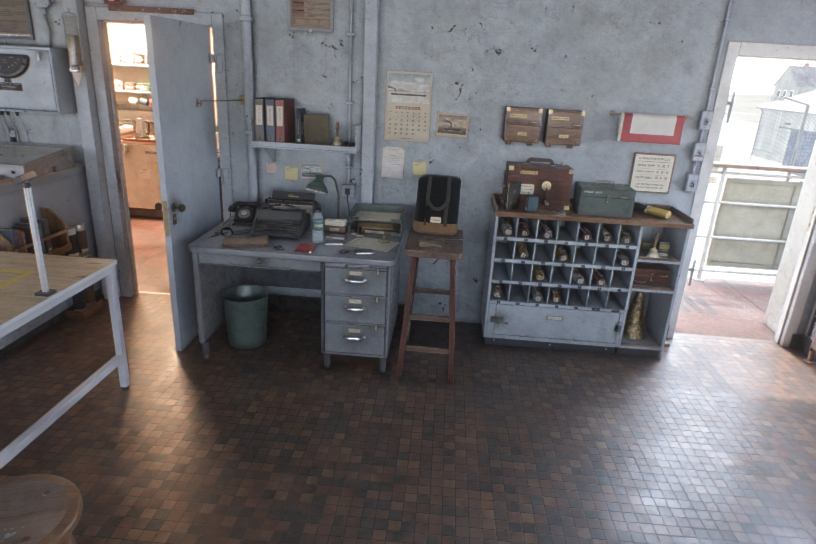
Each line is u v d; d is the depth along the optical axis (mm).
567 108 3664
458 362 3625
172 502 2356
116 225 4128
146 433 2775
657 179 3767
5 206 3303
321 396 3168
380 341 3361
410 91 3688
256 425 2884
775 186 5123
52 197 3695
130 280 4290
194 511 2316
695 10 3429
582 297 3806
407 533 2268
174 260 3359
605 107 3647
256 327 3611
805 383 3613
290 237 3424
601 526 2360
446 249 3150
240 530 2236
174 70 3191
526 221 3917
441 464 2677
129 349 3552
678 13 3440
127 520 2253
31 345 3532
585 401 3269
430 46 3593
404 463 2669
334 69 3677
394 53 3621
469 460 2715
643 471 2709
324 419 2965
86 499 2346
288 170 3918
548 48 3553
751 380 3612
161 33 3021
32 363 3332
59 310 3845
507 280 3688
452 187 3389
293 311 4228
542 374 3538
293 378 3332
